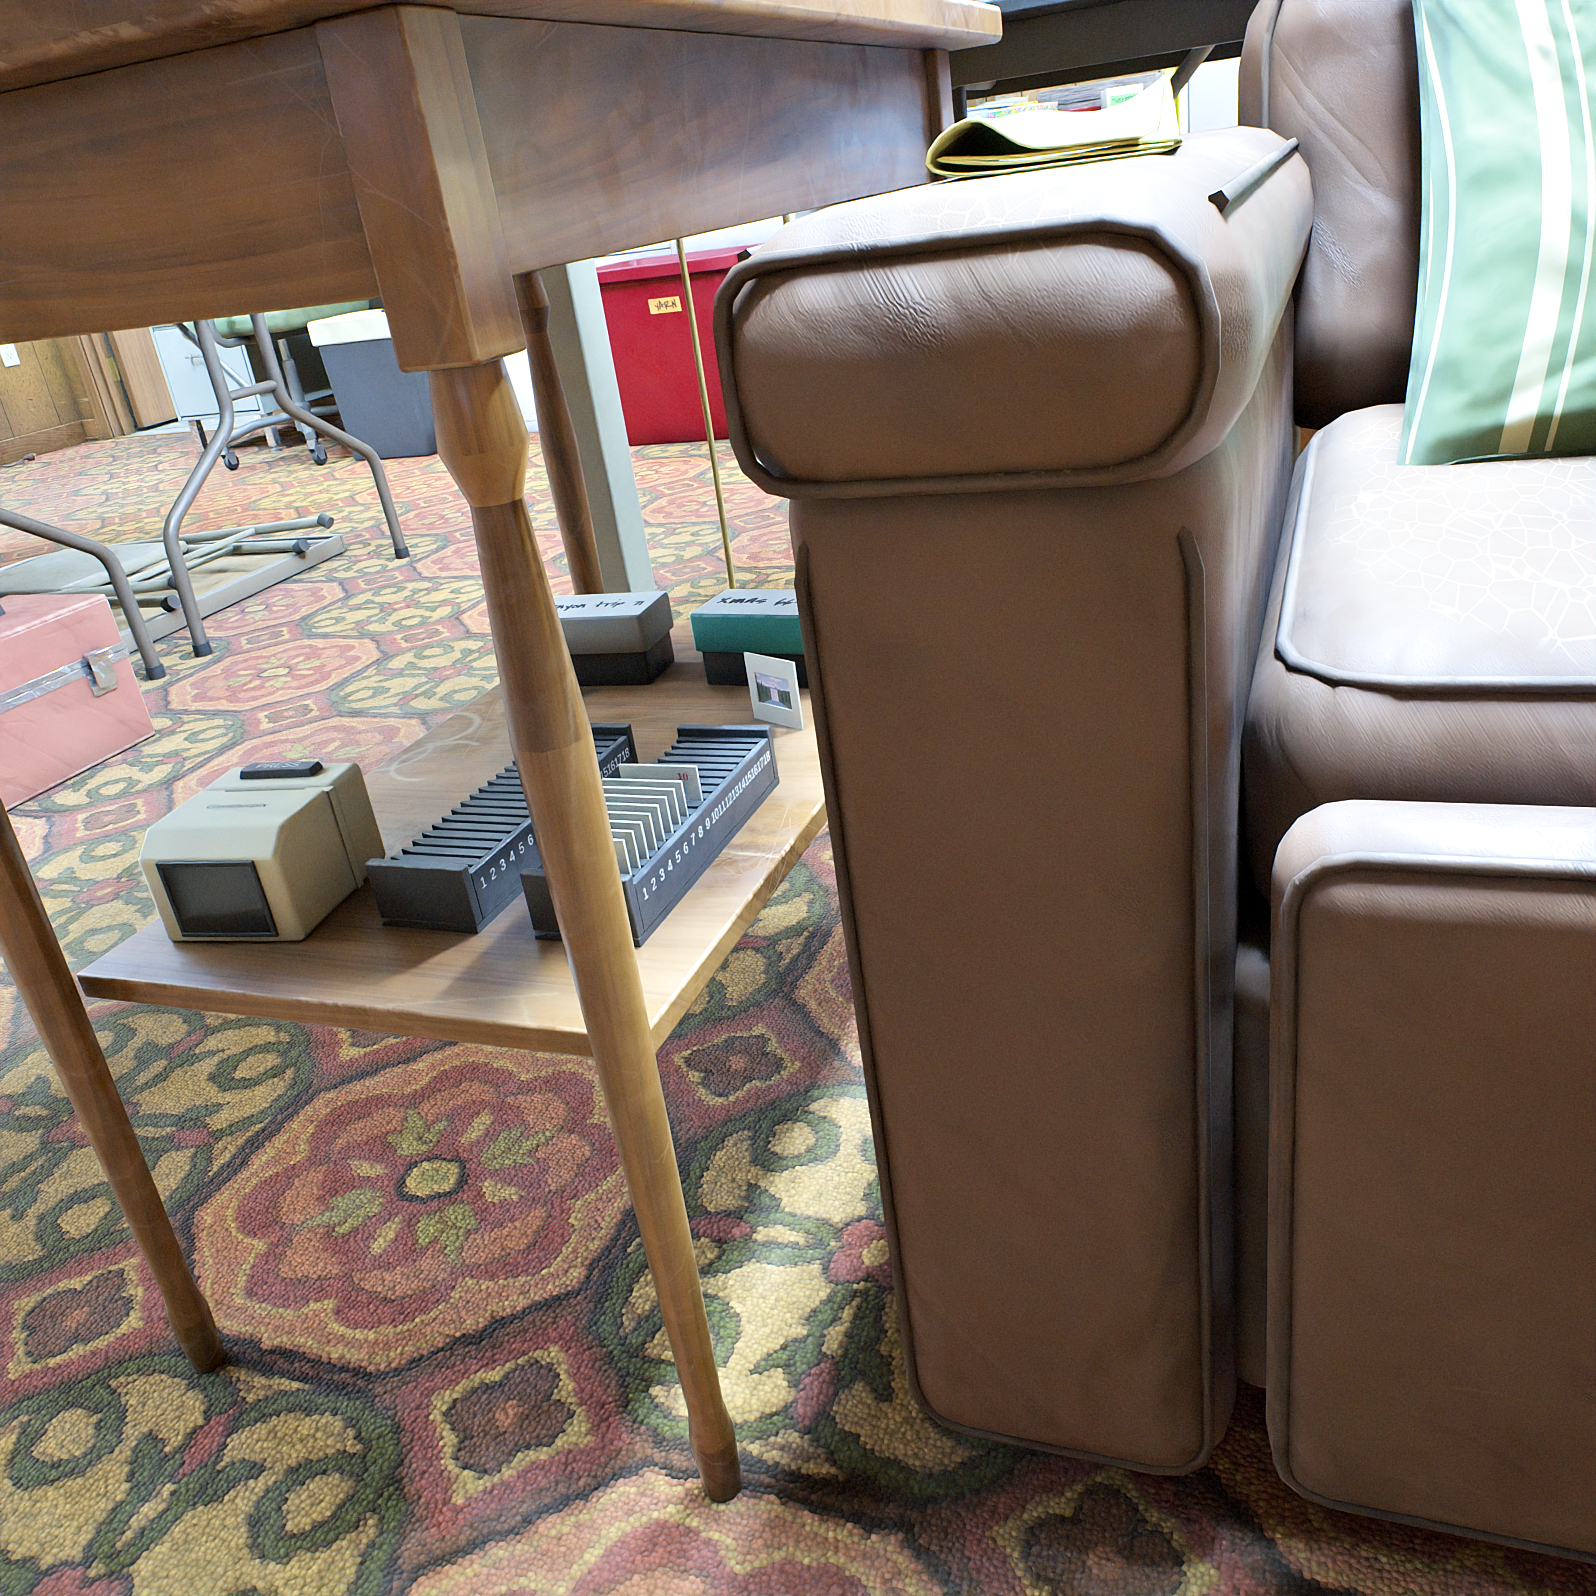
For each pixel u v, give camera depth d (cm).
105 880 155.9
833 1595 66.4
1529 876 40.8
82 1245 97.9
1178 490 43.8
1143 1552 66.3
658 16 55.1
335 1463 77.5
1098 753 47.8
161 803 175.7
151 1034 123.4
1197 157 50.0
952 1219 59.9
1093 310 39.7
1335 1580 63.8
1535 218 64.6
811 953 120.9
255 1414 81.6
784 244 44.1
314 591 270.3
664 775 77.8
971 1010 54.6
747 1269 87.0
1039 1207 57.9
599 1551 70.3
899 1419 75.2
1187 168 44.8
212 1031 122.5
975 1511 69.5
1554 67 65.8
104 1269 95.2
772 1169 95.4
